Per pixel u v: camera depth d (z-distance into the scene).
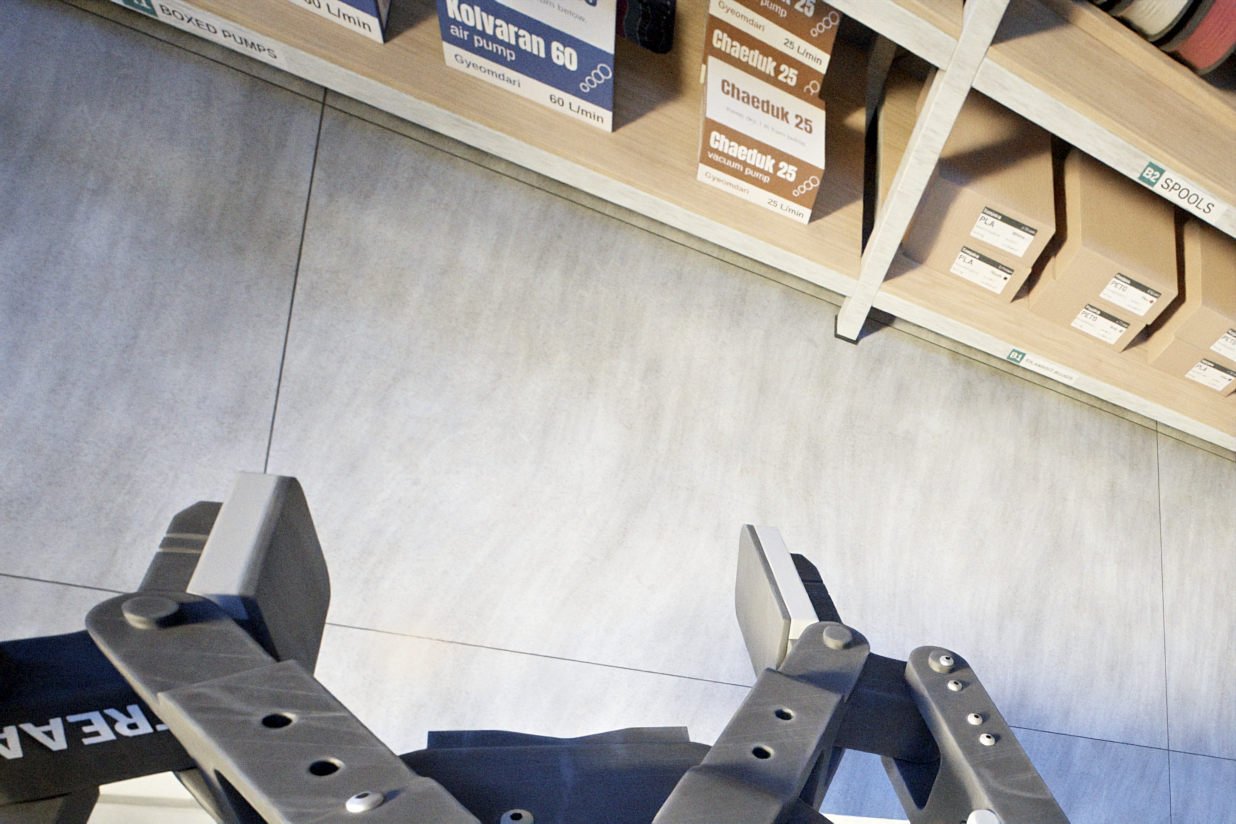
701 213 1.133
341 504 0.990
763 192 1.149
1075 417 1.599
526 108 1.029
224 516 0.108
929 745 0.142
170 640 0.089
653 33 1.127
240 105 0.998
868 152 1.447
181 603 0.093
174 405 0.926
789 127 1.098
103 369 0.901
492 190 1.127
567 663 1.089
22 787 0.089
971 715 0.126
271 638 0.104
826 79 1.258
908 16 0.887
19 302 0.875
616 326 1.185
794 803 0.100
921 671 0.132
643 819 0.093
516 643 1.062
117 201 0.927
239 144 0.992
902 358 1.420
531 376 1.118
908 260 1.285
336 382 1.006
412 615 1.010
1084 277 1.319
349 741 0.081
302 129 1.027
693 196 1.123
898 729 0.138
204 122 0.978
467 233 1.104
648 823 0.093
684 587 1.179
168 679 0.085
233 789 0.085
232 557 0.103
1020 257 1.285
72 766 0.091
